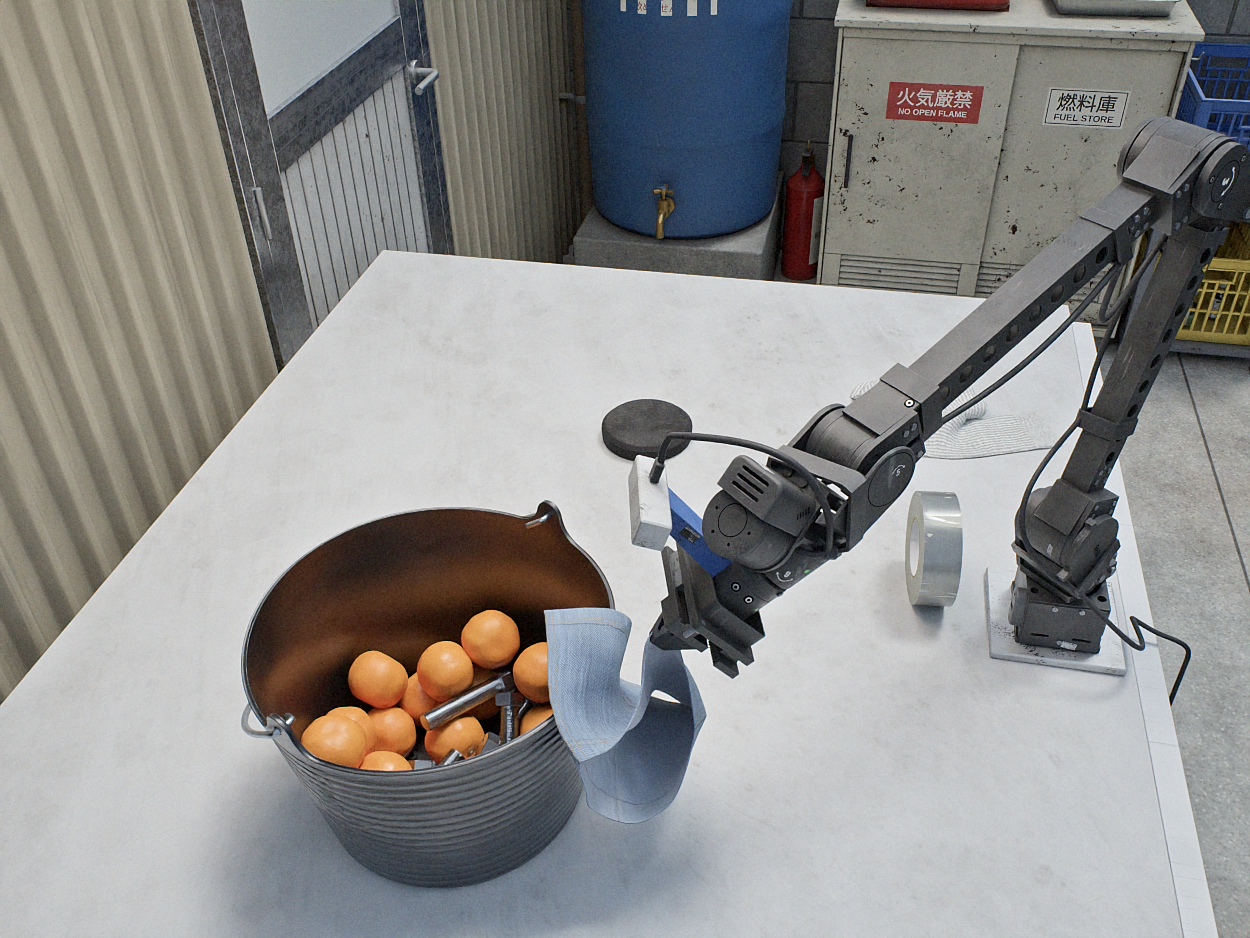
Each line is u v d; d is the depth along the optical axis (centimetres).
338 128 219.3
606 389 172.9
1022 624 126.2
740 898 104.8
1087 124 296.3
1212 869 199.5
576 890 105.8
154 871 108.5
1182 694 231.0
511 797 96.9
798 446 90.8
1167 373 325.0
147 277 166.0
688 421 161.4
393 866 102.8
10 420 143.1
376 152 237.1
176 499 153.9
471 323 189.7
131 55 155.0
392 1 236.7
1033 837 109.2
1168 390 318.2
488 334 186.7
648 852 108.9
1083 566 118.4
